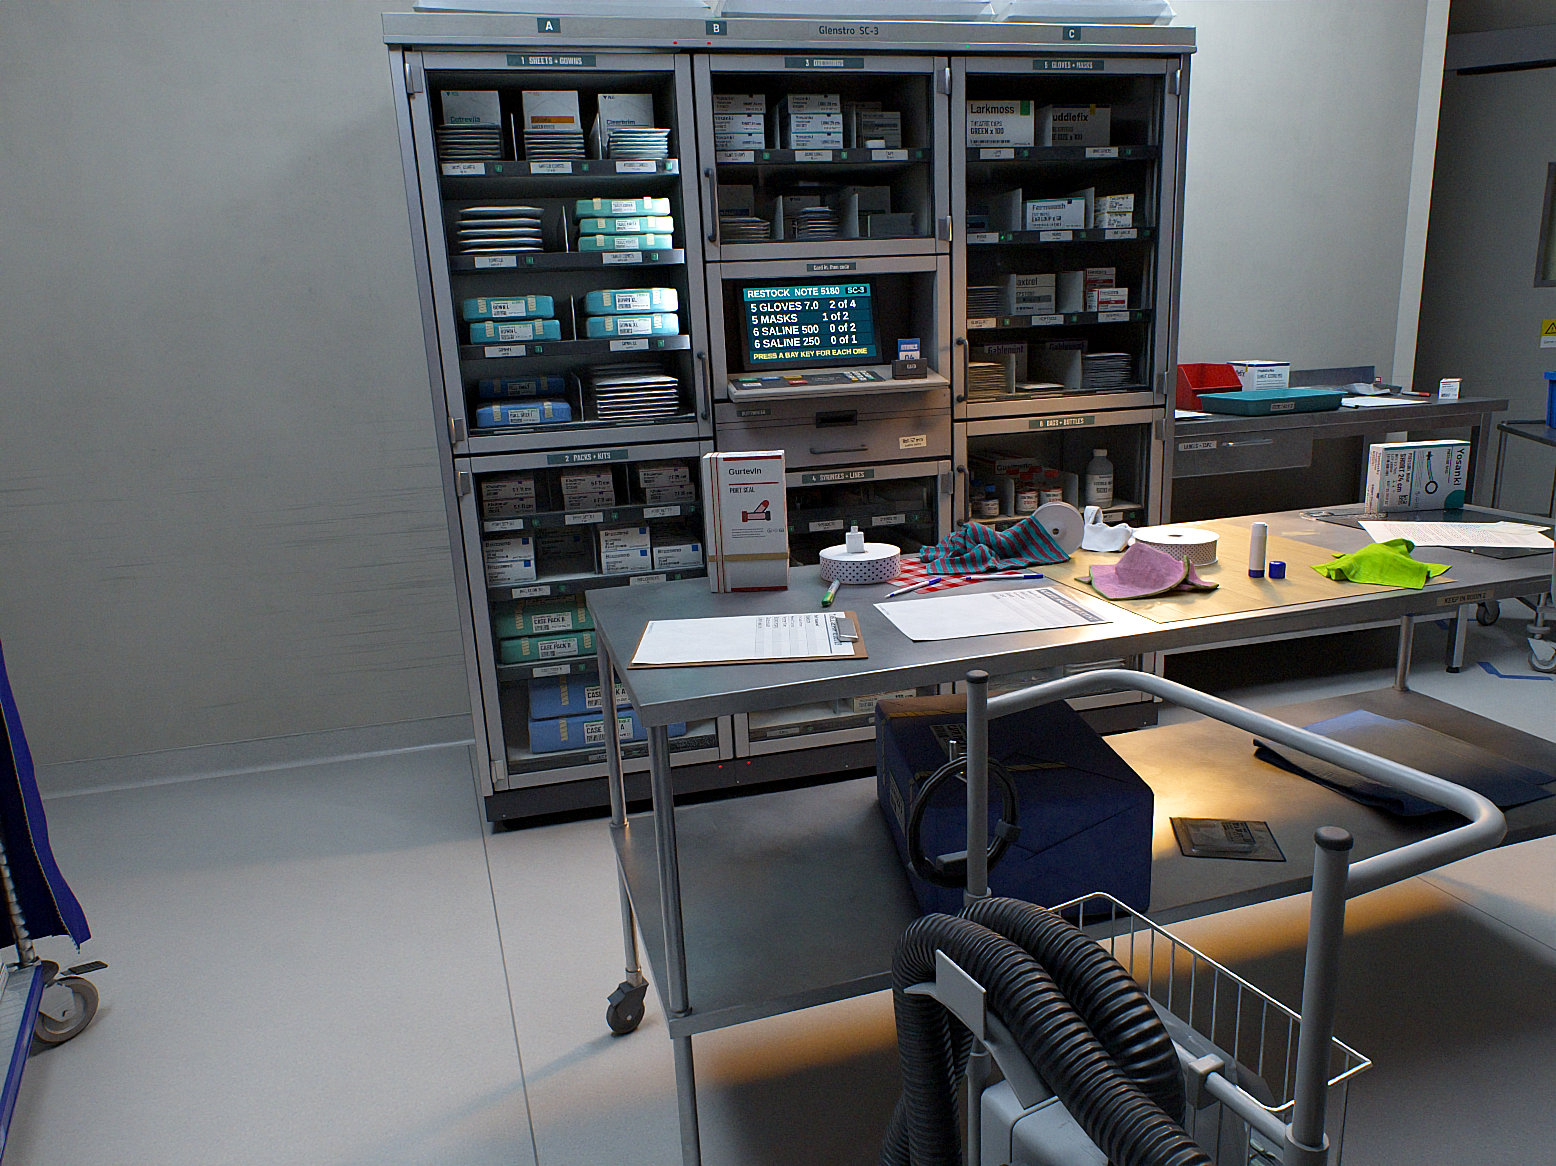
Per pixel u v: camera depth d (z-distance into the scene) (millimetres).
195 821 2975
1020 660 1391
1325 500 4043
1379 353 3951
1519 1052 1834
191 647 3194
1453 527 1974
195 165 2911
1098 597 1619
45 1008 1998
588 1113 1794
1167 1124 758
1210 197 3647
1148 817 1516
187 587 3153
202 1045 2016
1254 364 3534
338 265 3052
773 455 1700
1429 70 3720
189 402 3041
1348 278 3847
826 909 1604
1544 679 3565
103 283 2923
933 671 1357
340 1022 2065
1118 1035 853
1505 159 4414
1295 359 3871
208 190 2932
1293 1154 807
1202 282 3713
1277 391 3524
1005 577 1756
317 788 3157
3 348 2902
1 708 1830
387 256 3077
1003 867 1511
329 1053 1977
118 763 3215
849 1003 2050
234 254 2983
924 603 1630
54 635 3096
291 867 2687
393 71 2326
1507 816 1789
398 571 3287
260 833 2883
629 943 1958
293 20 2888
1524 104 4350
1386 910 2275
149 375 3001
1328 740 987
